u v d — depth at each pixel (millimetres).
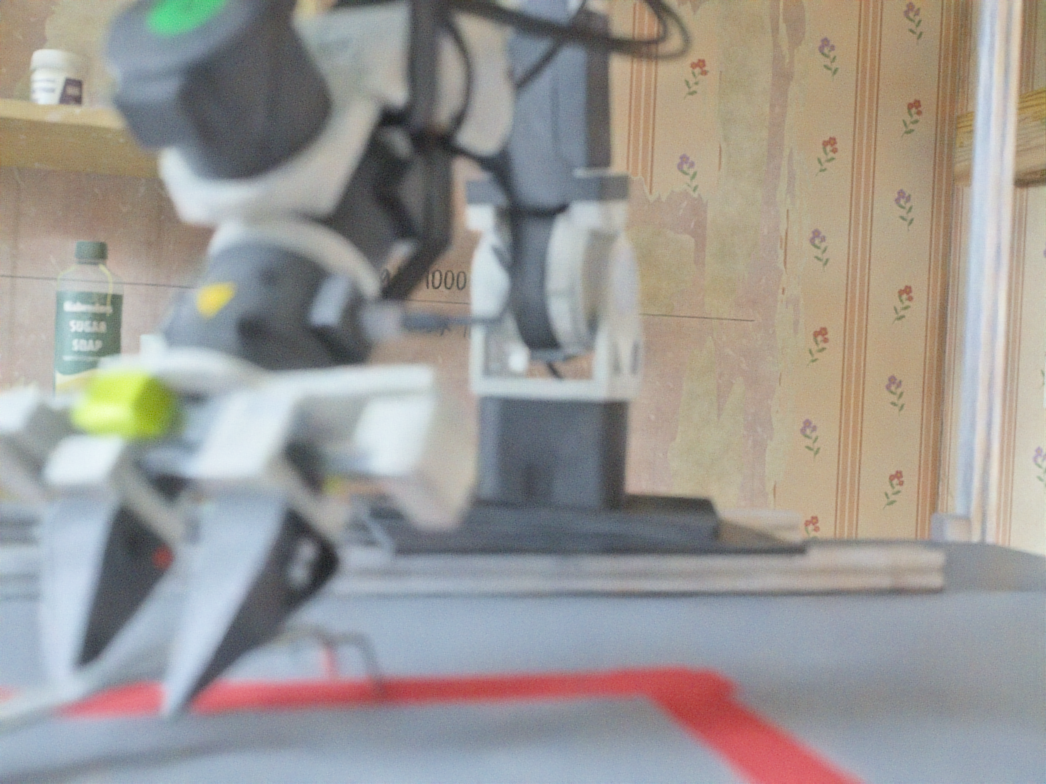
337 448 347
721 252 1510
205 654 292
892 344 1585
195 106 314
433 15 368
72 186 1287
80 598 319
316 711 334
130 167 1234
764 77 1519
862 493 1579
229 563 300
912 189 1586
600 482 575
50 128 1040
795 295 1541
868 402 1577
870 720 349
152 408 330
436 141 398
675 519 552
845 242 1559
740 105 1511
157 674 303
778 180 1530
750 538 561
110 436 336
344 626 446
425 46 367
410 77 366
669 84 1480
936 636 474
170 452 360
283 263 349
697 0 1489
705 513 583
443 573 520
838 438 1566
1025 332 1453
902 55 1574
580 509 576
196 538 635
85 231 1292
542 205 583
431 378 303
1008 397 1479
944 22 1591
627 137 1467
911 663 425
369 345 356
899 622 499
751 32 1512
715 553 532
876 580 573
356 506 647
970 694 384
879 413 1582
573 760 301
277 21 320
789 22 1527
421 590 514
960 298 1582
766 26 1518
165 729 312
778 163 1529
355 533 658
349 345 348
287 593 312
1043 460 1413
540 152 567
